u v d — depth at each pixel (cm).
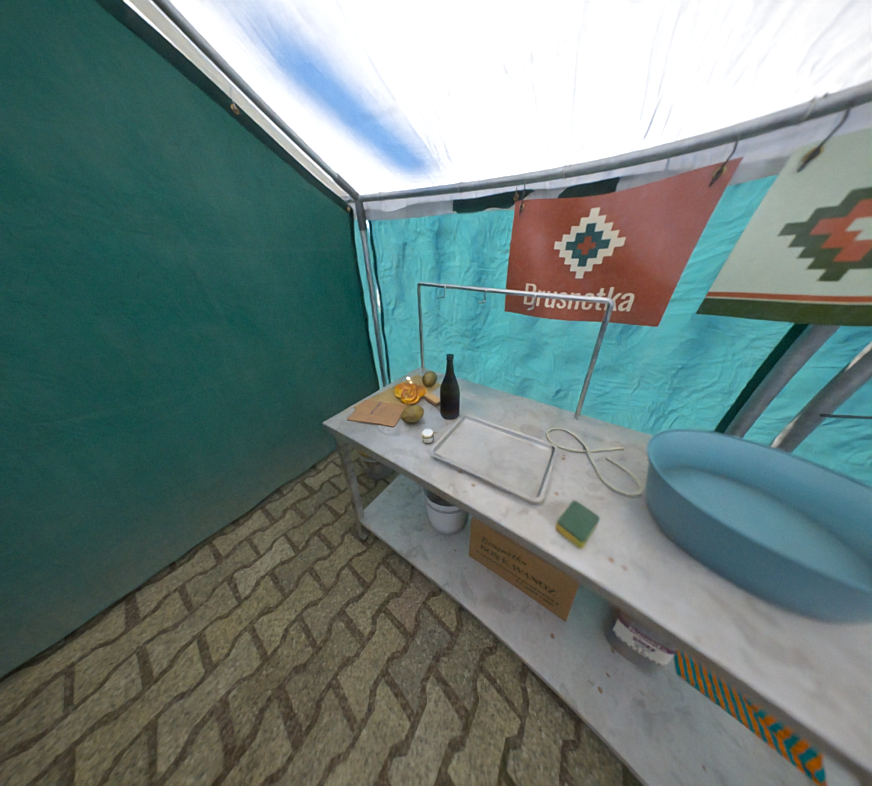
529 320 137.1
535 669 92.0
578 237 103.9
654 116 81.9
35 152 88.3
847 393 88.9
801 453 103.9
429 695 99.8
